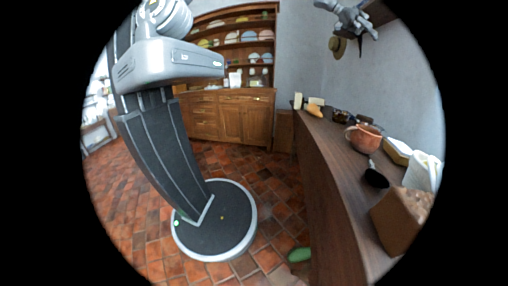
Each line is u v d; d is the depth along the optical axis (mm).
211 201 609
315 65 1339
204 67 204
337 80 988
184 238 366
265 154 1554
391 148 213
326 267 145
